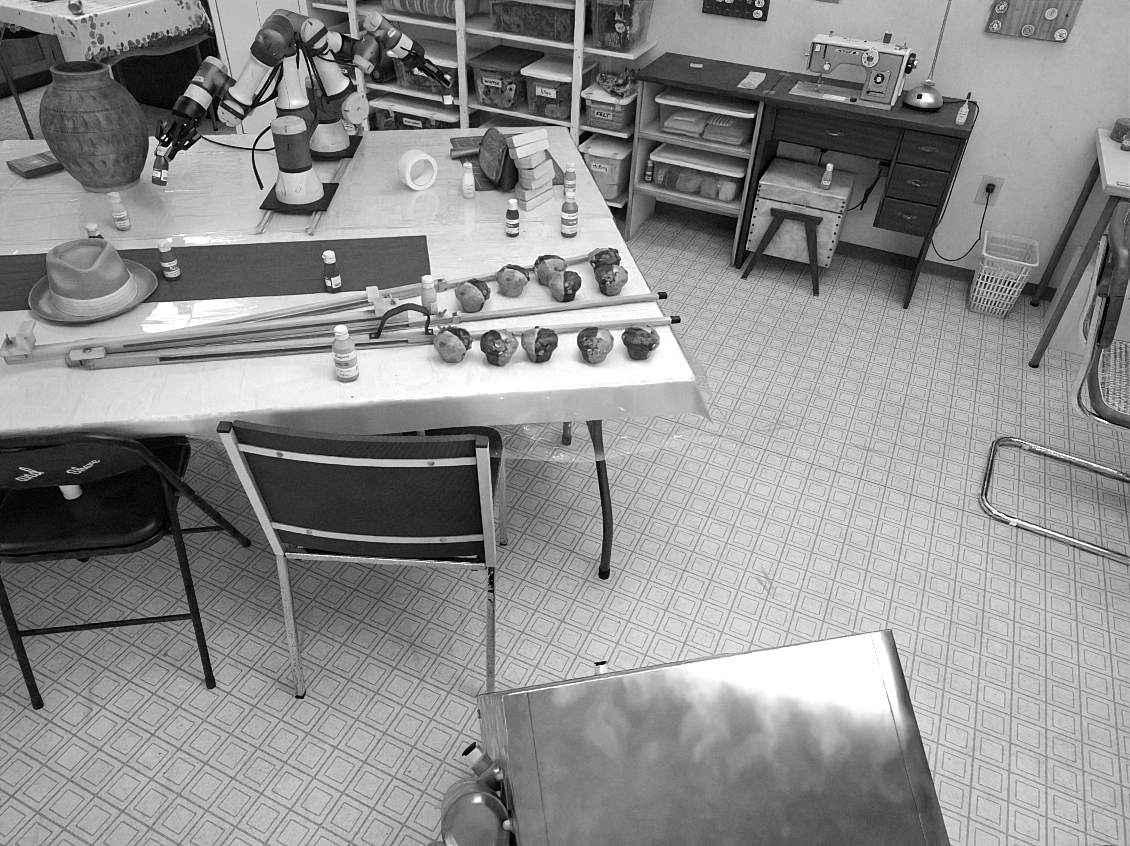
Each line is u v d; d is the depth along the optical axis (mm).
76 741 1814
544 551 2303
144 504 1746
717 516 2437
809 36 3357
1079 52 3006
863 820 981
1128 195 2636
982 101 3225
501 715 993
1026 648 2104
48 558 1677
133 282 1885
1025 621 2173
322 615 2104
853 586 2245
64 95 2139
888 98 3125
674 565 2281
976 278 3359
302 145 2170
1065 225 3348
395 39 2405
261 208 2213
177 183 2386
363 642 2044
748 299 3454
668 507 2459
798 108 3149
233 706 1894
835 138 3184
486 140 2420
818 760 996
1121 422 2126
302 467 1468
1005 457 2701
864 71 3343
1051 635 2140
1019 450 2733
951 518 2467
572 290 1900
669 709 989
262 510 1597
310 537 1653
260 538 2302
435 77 2526
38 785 1734
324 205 2236
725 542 2356
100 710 1874
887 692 1035
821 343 3206
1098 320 2028
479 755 1181
